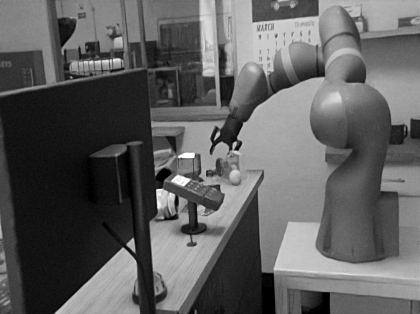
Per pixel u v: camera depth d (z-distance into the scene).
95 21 14.766
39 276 0.794
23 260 0.756
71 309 1.127
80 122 0.910
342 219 1.511
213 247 1.388
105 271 1.299
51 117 0.824
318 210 3.200
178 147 3.396
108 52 14.836
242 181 1.996
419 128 2.716
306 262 1.517
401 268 1.442
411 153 2.464
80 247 0.909
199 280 1.230
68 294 0.873
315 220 3.218
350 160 1.530
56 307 0.839
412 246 1.577
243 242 1.871
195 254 1.353
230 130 2.035
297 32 3.028
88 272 0.937
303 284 1.477
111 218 1.024
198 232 1.493
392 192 1.550
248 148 3.255
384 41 2.904
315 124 1.502
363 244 1.491
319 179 3.160
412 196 2.534
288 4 3.013
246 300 1.904
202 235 1.479
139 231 0.970
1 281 1.248
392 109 2.960
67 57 15.055
